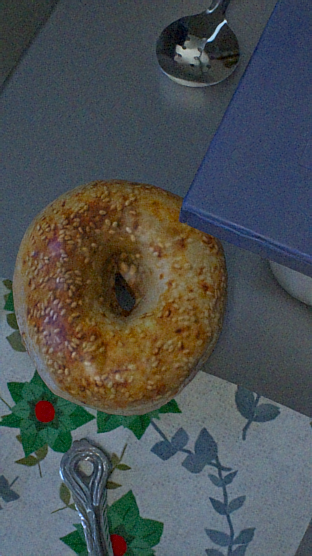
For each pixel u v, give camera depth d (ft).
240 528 1.517
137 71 1.754
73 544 1.495
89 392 1.484
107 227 1.542
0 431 1.544
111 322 1.504
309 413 1.581
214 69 1.749
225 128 1.304
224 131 1.303
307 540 1.520
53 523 1.505
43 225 1.558
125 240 1.549
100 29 1.777
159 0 1.801
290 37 1.352
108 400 1.487
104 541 1.484
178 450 1.551
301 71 1.336
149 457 1.546
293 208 1.274
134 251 1.550
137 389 1.482
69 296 1.505
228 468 1.546
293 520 1.525
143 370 1.478
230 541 1.509
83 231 1.536
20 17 5.202
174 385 1.499
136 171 1.695
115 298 1.552
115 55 1.762
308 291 1.566
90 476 1.517
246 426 1.568
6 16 5.200
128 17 1.787
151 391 1.487
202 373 1.590
